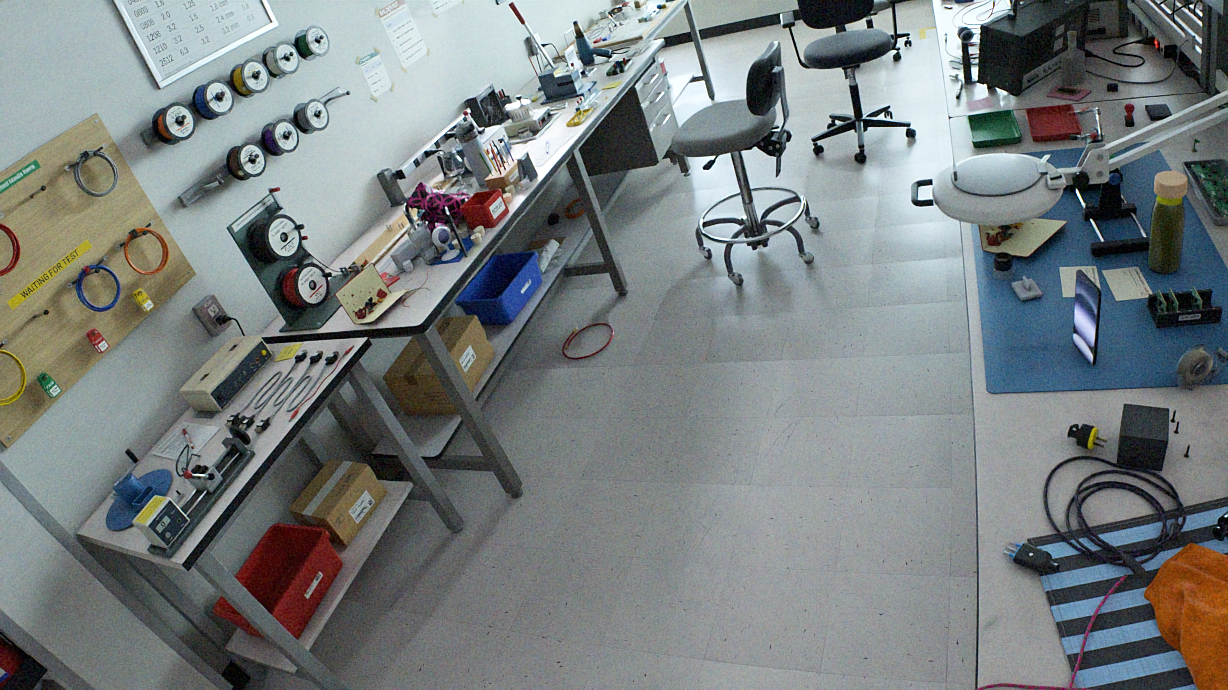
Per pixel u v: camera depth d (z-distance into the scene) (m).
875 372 2.515
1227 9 0.961
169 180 2.101
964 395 2.293
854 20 3.792
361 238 2.827
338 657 2.203
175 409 2.094
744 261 3.373
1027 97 2.060
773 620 1.879
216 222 2.261
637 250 3.781
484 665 2.033
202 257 2.209
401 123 3.109
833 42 3.753
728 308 3.109
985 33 2.045
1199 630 0.740
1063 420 1.104
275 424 1.872
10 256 1.628
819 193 3.679
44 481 1.695
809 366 2.651
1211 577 0.785
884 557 1.922
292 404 1.930
